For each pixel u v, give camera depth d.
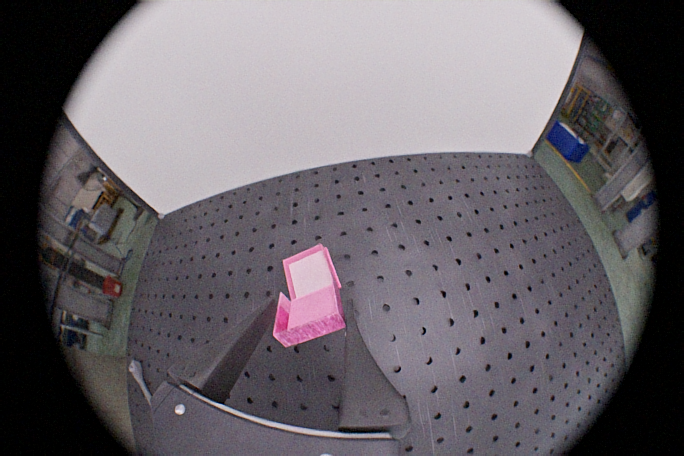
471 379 0.183
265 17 0.142
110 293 0.986
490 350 0.200
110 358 0.443
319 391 0.206
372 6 0.149
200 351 0.079
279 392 0.205
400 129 0.385
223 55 0.177
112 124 0.152
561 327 0.174
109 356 0.458
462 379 0.193
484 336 0.215
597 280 0.181
